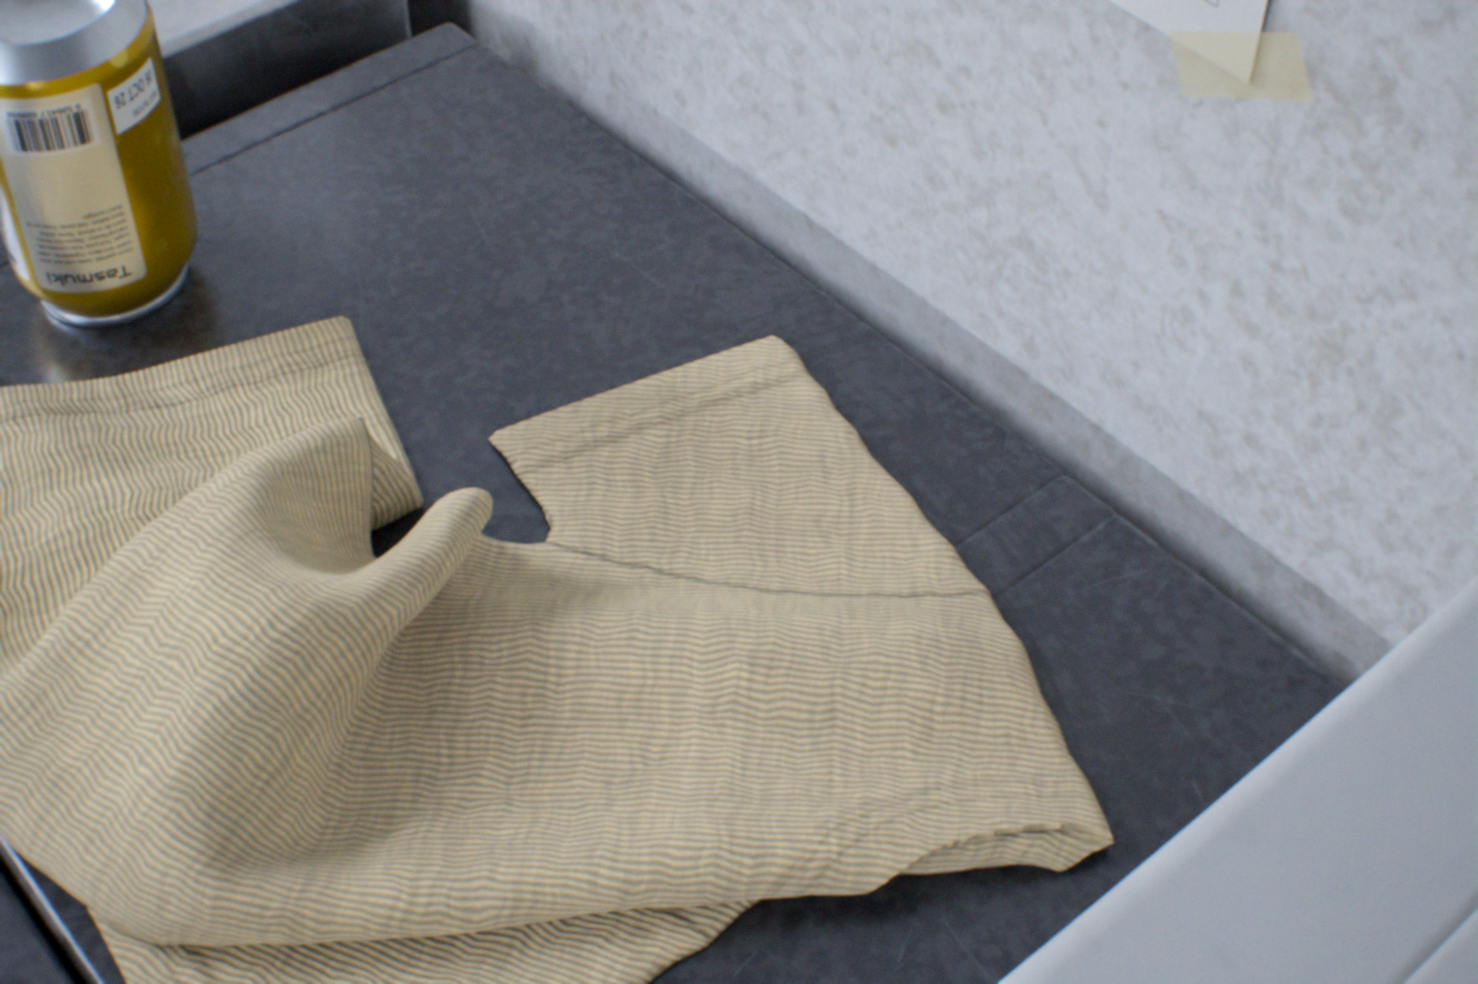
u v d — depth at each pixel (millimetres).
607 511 588
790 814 499
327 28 782
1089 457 648
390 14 800
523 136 725
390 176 708
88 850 481
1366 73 478
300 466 553
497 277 669
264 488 536
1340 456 553
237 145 722
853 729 526
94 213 609
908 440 616
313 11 772
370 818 504
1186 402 596
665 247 680
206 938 474
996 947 491
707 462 603
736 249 680
